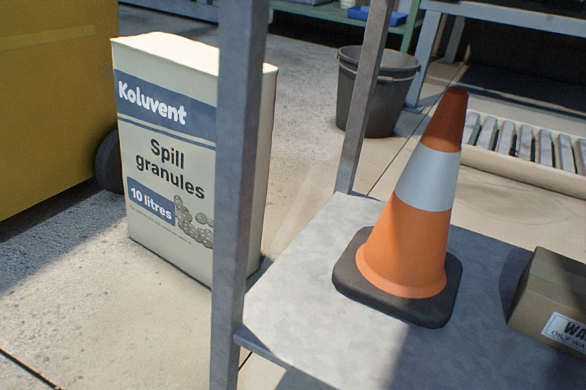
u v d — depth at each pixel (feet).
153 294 2.779
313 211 3.794
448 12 5.597
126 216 3.449
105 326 2.529
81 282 2.801
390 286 2.057
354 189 4.199
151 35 2.614
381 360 1.811
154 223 2.940
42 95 2.830
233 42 1.208
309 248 2.397
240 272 1.684
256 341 1.826
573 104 7.520
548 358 1.914
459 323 2.036
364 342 1.882
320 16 8.257
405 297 2.040
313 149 4.868
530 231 3.890
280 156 4.634
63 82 2.933
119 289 2.784
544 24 5.191
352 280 2.101
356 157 2.796
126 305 2.679
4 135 2.700
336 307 2.040
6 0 2.414
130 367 2.320
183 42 2.538
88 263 2.955
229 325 1.791
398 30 7.730
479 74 8.638
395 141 5.308
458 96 1.708
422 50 5.938
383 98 4.969
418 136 5.524
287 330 1.893
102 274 2.881
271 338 1.848
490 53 9.196
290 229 3.532
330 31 10.544
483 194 4.389
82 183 3.787
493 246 2.599
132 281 2.856
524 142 5.084
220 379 2.004
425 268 2.010
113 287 2.794
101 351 2.385
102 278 2.851
